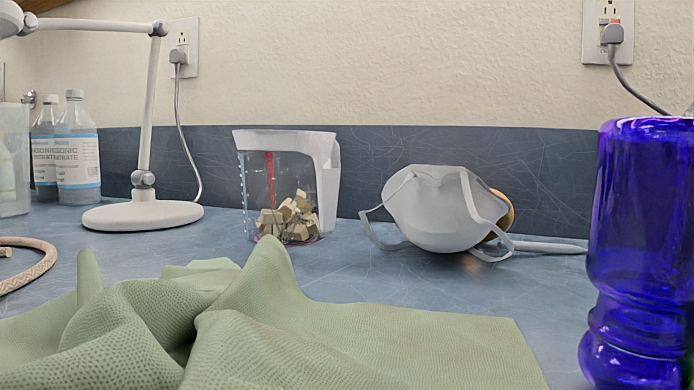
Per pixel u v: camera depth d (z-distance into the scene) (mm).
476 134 522
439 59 540
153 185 730
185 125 682
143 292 167
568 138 484
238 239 461
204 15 655
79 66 782
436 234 358
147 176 533
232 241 451
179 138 691
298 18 599
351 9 569
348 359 171
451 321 253
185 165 696
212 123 684
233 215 614
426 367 197
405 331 238
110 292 145
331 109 606
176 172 706
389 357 207
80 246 405
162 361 123
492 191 360
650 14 438
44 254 368
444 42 534
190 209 552
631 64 455
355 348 216
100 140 764
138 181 534
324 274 344
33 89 852
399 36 553
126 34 722
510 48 506
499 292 309
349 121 599
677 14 425
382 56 566
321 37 592
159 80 710
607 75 471
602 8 452
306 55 605
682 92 441
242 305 213
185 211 536
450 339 228
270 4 611
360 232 514
